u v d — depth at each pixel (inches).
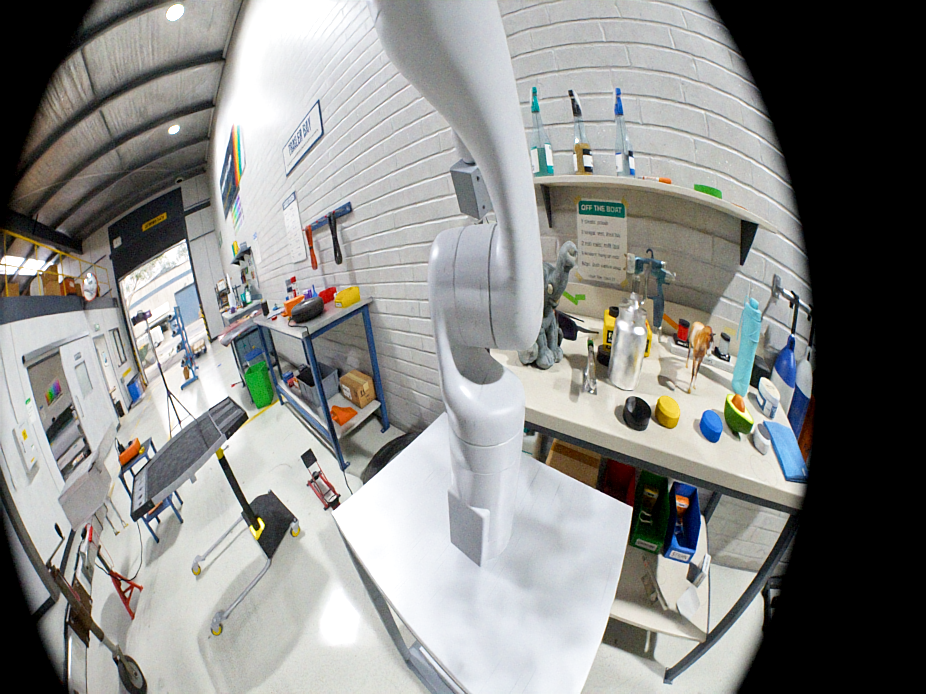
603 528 10.53
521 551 11.69
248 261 165.47
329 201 70.15
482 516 10.29
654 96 12.39
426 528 14.53
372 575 12.65
